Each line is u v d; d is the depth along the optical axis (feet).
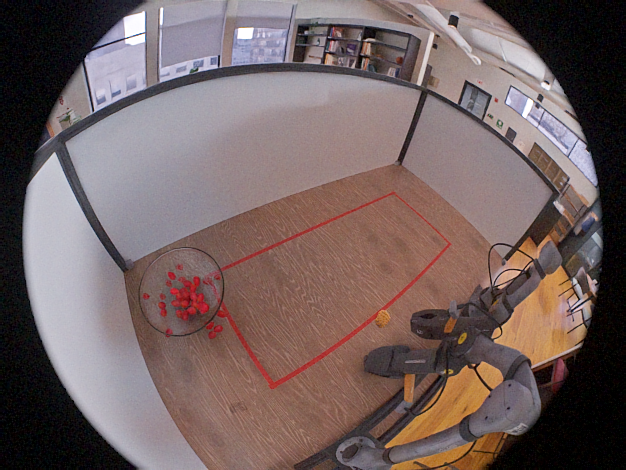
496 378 3.844
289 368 1.774
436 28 8.702
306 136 2.657
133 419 0.637
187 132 1.681
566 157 7.094
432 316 1.849
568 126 5.787
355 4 9.259
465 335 1.072
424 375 1.708
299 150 2.765
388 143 3.856
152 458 0.481
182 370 1.530
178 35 6.281
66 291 0.652
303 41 10.840
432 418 3.343
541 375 2.730
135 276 2.024
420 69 6.914
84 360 0.548
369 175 4.002
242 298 2.164
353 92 2.497
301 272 2.475
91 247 1.262
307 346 1.942
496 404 0.393
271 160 2.611
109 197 1.445
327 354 1.910
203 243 2.519
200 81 1.318
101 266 1.395
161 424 0.905
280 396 1.578
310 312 2.180
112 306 1.342
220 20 6.989
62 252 0.714
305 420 1.443
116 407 0.568
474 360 0.949
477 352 0.889
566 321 5.032
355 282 2.482
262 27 8.897
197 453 0.954
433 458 2.440
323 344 1.974
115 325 1.234
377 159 4.027
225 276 2.292
